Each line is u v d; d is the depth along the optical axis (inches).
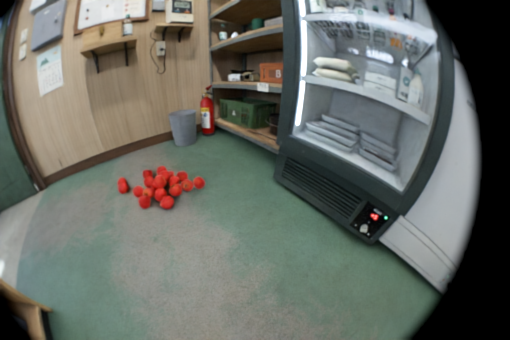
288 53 14.70
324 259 13.35
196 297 11.25
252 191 26.91
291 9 10.35
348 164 13.26
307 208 21.92
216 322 8.59
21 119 12.11
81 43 17.78
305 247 15.74
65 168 29.33
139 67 32.92
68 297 5.38
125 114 37.17
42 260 7.19
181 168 34.42
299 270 13.03
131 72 32.27
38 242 9.42
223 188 27.99
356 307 5.42
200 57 41.87
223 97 54.98
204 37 38.43
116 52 26.35
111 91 31.30
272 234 18.54
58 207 19.27
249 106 39.38
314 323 6.31
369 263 9.74
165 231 19.37
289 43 13.76
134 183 29.31
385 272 6.83
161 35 31.01
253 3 23.55
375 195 10.21
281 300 10.14
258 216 21.71
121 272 12.41
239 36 28.60
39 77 12.63
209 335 7.15
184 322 8.36
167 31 30.64
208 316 9.23
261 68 34.50
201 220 21.46
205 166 34.94
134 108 38.12
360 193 12.97
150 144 46.53
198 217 21.98
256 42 32.27
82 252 12.89
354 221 14.00
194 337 6.81
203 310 9.86
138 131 42.16
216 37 40.48
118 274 12.02
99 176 31.38
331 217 19.22
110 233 17.50
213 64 45.75
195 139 46.99
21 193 14.72
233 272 14.12
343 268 11.14
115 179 30.43
